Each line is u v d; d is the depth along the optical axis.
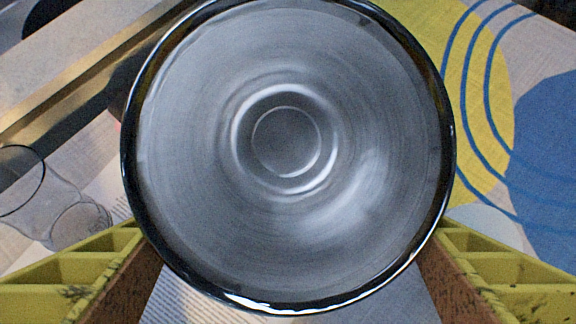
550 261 0.451
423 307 0.437
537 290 0.082
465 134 0.527
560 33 0.592
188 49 0.107
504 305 0.076
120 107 0.547
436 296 0.103
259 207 0.185
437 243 0.104
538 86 0.554
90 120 0.640
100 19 0.581
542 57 0.575
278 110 0.193
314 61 0.157
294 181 0.197
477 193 0.491
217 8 0.099
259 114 0.193
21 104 0.526
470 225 0.379
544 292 0.082
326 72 0.165
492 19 0.611
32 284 0.089
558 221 0.470
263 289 0.112
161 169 0.118
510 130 0.526
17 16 0.911
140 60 0.642
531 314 0.083
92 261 0.094
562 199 0.482
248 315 0.443
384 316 0.436
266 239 0.149
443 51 0.589
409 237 0.107
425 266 0.112
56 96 0.585
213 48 0.119
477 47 0.589
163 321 0.445
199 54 0.116
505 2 0.625
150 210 0.104
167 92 0.113
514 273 0.097
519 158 0.508
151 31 0.631
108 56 0.613
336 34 0.121
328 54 0.142
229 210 0.159
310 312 0.104
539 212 0.476
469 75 0.568
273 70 0.178
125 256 0.095
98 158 0.541
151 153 0.112
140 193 0.102
